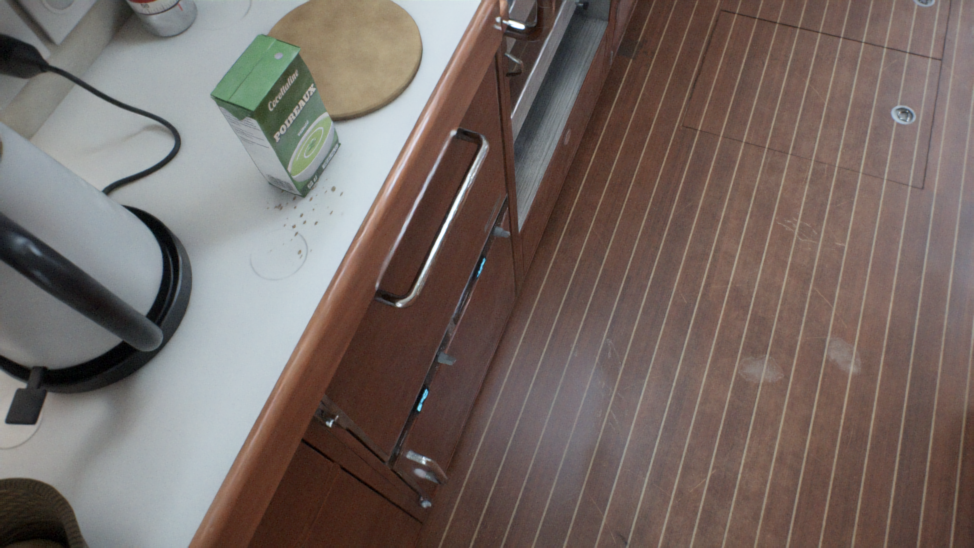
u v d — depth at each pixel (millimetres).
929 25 1899
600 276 1616
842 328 1531
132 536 546
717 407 1468
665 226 1666
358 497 869
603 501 1396
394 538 1120
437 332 983
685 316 1562
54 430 587
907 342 1509
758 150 1748
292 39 758
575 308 1584
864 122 1769
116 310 482
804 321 1542
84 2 727
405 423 978
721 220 1665
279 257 650
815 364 1498
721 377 1496
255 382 597
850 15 1930
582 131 1669
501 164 1034
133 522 550
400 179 646
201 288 640
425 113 675
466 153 855
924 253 1600
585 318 1572
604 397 1490
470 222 970
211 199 682
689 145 1765
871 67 1846
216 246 658
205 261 652
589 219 1685
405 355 873
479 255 1087
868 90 1813
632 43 1924
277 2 798
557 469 1429
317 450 711
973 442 1410
